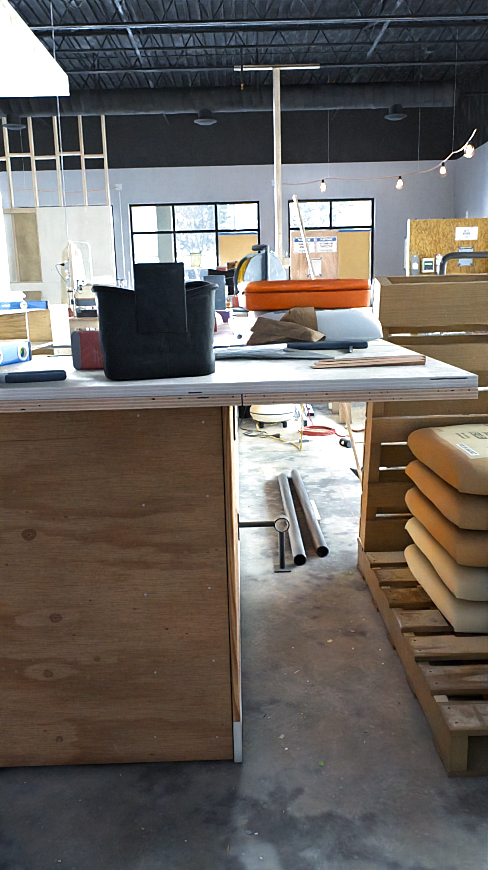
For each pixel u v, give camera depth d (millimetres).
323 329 1673
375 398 1090
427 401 2449
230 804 1513
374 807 1493
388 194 13563
